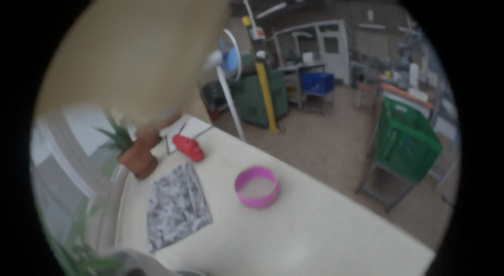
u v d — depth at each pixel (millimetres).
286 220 148
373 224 88
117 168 365
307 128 1627
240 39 2863
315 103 2265
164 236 158
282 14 4390
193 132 484
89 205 127
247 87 1595
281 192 185
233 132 2131
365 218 101
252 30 872
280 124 1911
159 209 206
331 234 110
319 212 139
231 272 108
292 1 2722
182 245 147
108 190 232
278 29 3777
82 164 147
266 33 6374
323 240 109
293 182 192
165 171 331
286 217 151
